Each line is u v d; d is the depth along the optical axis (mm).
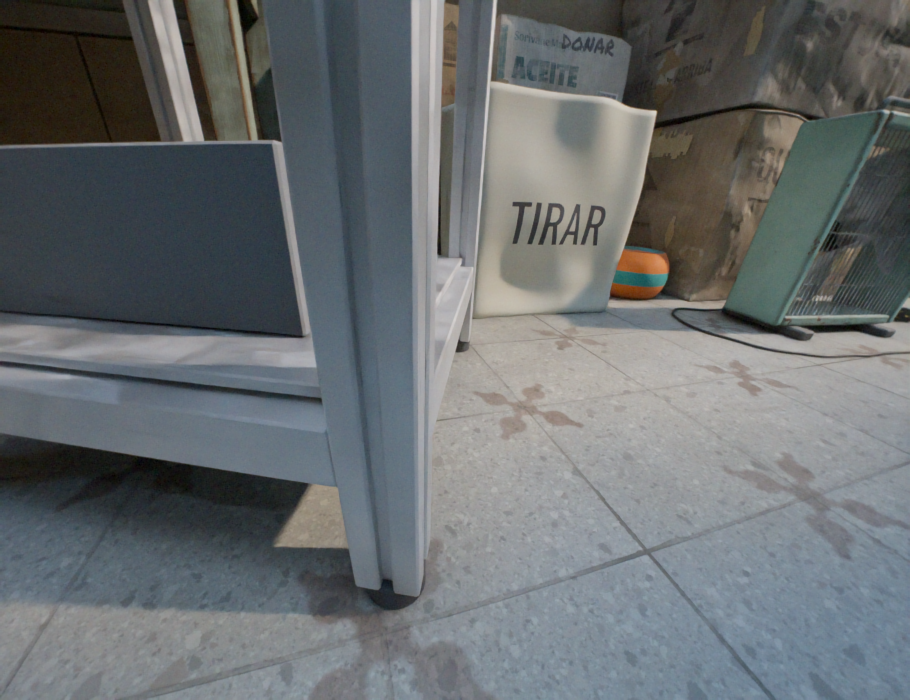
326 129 87
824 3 643
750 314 730
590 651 189
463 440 354
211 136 978
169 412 151
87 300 209
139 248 186
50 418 166
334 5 79
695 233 873
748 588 222
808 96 743
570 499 289
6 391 161
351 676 174
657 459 337
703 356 579
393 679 174
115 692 162
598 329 678
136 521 250
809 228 613
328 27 79
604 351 579
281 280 183
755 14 689
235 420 147
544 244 666
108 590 205
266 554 233
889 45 724
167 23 406
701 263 884
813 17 653
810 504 289
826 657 187
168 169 163
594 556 242
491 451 340
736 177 778
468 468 318
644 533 260
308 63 80
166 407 151
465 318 520
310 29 77
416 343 115
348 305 112
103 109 882
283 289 186
